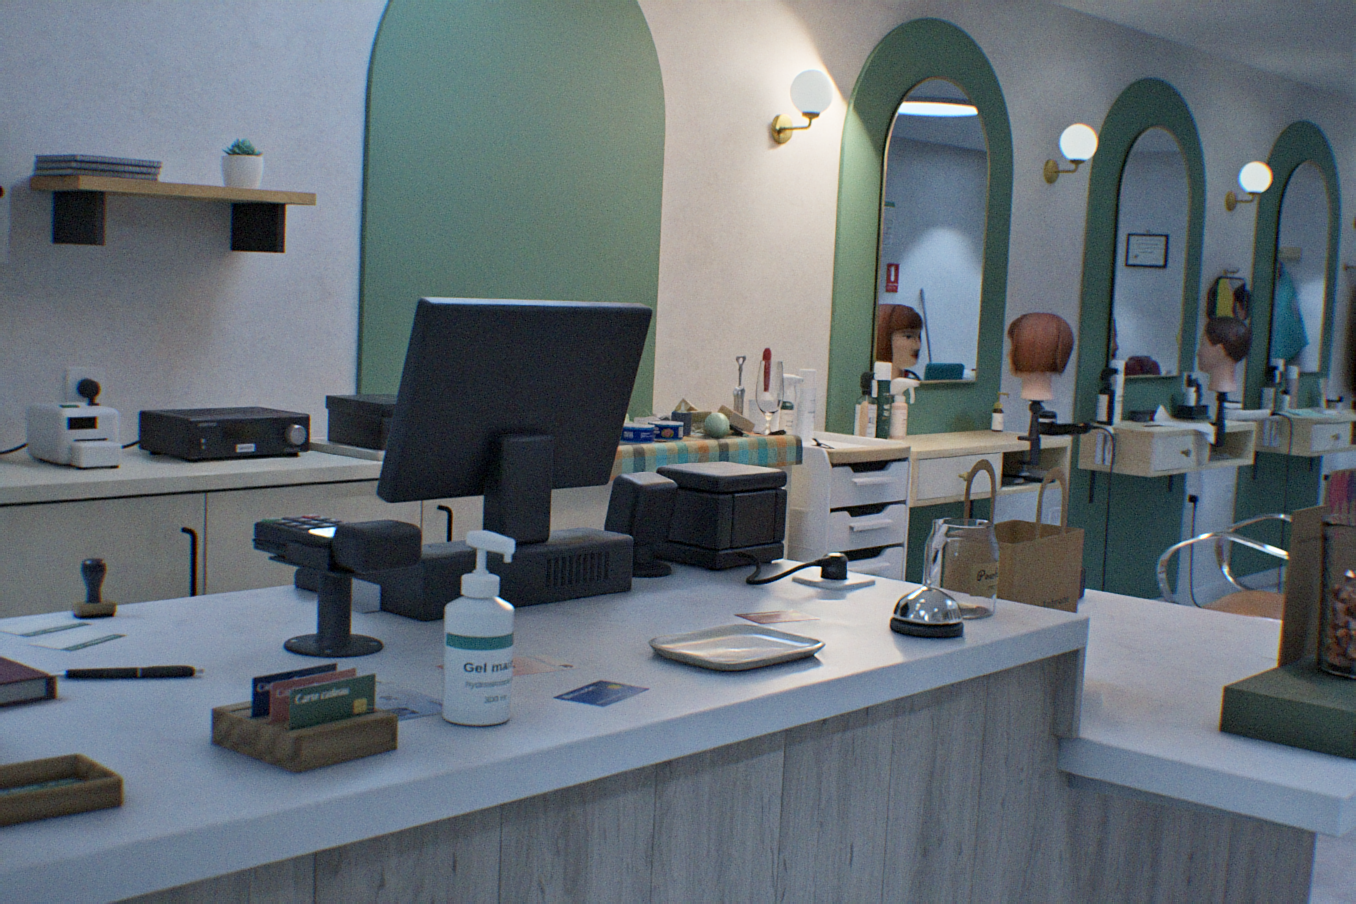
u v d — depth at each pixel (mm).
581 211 4210
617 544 2076
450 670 1451
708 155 4568
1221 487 7243
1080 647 2070
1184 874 2457
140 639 1704
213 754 1325
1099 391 6289
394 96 3745
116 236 3300
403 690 1556
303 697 1309
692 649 1770
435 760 1344
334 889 1284
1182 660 2565
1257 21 5914
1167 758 2019
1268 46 6476
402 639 1771
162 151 3355
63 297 3229
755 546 2320
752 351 4791
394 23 3723
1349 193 8027
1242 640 2735
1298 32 6091
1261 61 6894
